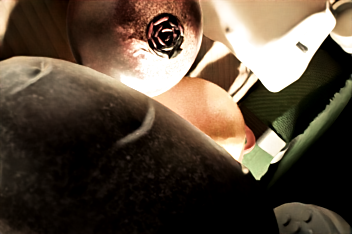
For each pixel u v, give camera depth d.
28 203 0.087
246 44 0.321
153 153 0.093
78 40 0.228
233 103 0.352
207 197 0.093
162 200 0.090
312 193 3.050
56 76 0.095
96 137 0.089
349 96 0.674
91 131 0.090
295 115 0.535
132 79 0.233
